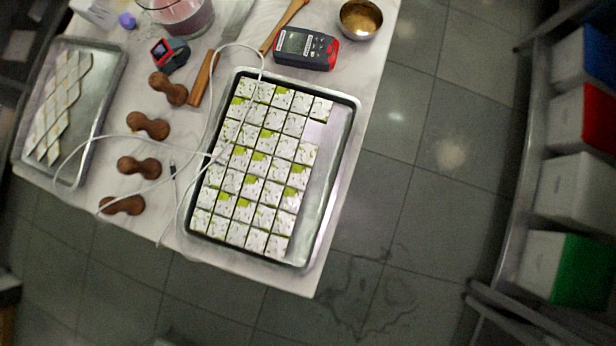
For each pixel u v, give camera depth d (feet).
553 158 3.571
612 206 2.722
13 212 4.191
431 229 4.195
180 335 4.033
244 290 4.110
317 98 1.401
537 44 3.745
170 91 1.329
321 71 1.488
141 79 1.487
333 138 1.443
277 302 4.095
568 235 2.695
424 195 4.241
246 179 1.366
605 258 2.663
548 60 3.715
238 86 1.409
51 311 4.028
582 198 2.732
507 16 4.548
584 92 2.877
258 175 1.368
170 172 1.411
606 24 3.074
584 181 2.750
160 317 4.057
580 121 2.911
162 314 4.062
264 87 1.405
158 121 1.396
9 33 3.785
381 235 4.188
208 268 4.137
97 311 4.048
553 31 4.538
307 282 1.391
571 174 2.907
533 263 3.148
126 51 1.505
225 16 1.521
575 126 2.992
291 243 1.396
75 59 1.469
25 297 4.041
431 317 4.069
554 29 4.543
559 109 3.364
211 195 1.358
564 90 3.564
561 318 3.508
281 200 1.358
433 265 4.145
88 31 1.522
